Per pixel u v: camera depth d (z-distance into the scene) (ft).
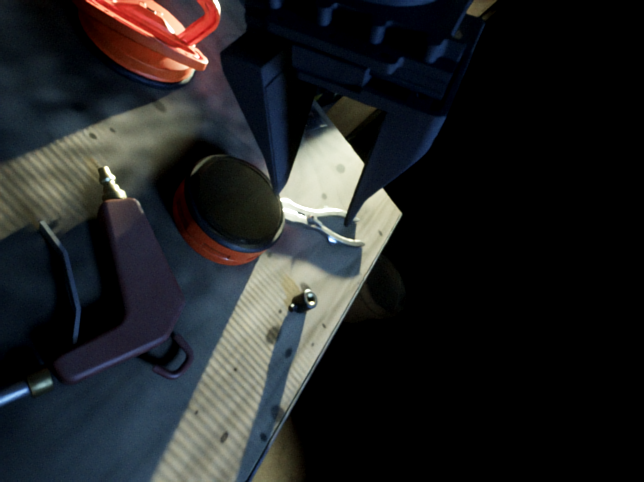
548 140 14.557
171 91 1.167
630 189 14.120
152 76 1.086
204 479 0.751
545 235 14.161
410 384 5.780
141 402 0.733
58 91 0.900
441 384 6.380
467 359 7.419
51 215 0.767
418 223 8.634
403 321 6.414
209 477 0.759
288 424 3.995
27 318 0.665
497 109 14.855
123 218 0.803
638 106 12.696
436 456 5.458
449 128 8.123
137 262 0.782
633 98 12.618
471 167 14.115
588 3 11.897
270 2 0.377
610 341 15.203
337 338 5.103
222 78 1.380
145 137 1.020
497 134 14.080
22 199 0.743
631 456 3.964
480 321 8.667
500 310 9.885
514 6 8.778
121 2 1.066
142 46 1.052
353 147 7.977
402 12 0.366
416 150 0.408
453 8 0.381
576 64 12.905
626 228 14.585
